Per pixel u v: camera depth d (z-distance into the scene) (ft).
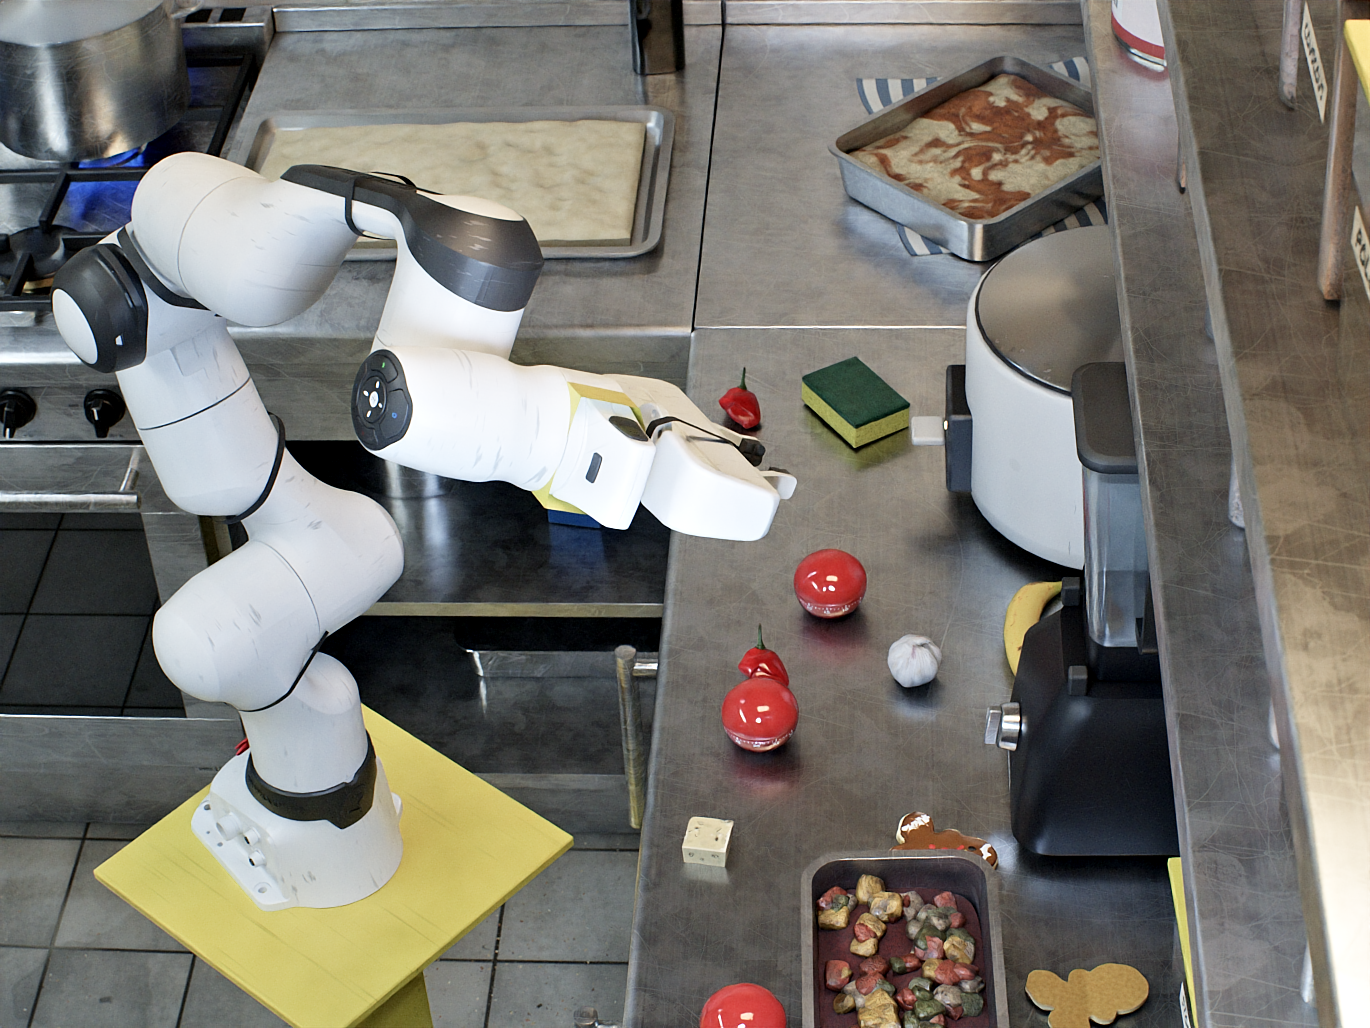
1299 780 3.825
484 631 11.828
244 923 8.141
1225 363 4.697
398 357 5.799
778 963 7.174
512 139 10.372
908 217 9.894
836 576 8.156
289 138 10.477
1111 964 7.098
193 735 10.896
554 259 9.854
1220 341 4.768
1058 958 7.165
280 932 8.111
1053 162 9.983
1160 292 6.733
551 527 10.957
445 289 5.987
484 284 5.984
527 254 6.043
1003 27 11.164
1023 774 7.326
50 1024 10.804
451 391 5.794
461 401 5.801
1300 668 3.996
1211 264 4.896
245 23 11.130
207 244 6.507
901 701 7.970
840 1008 6.880
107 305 6.825
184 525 10.176
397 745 8.754
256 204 6.447
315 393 9.776
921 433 8.562
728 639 8.201
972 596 8.334
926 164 10.009
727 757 7.799
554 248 9.781
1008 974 7.125
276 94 10.872
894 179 9.977
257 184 6.563
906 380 9.222
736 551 8.527
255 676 7.490
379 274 9.806
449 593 10.646
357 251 9.800
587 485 5.957
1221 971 4.981
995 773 7.725
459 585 10.683
